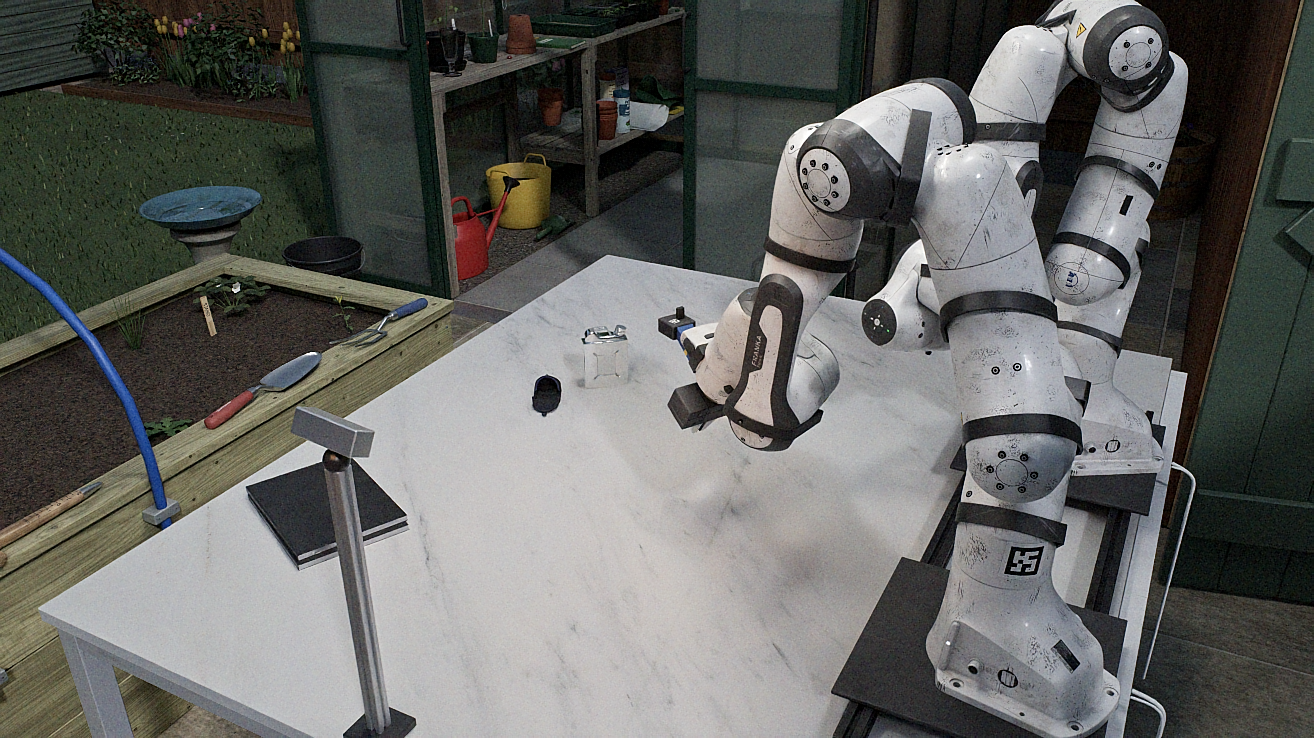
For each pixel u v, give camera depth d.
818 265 1.236
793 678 1.319
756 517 1.632
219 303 2.983
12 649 1.881
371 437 1.045
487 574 1.508
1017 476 1.048
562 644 1.376
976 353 1.087
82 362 2.651
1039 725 1.186
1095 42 1.358
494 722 1.255
